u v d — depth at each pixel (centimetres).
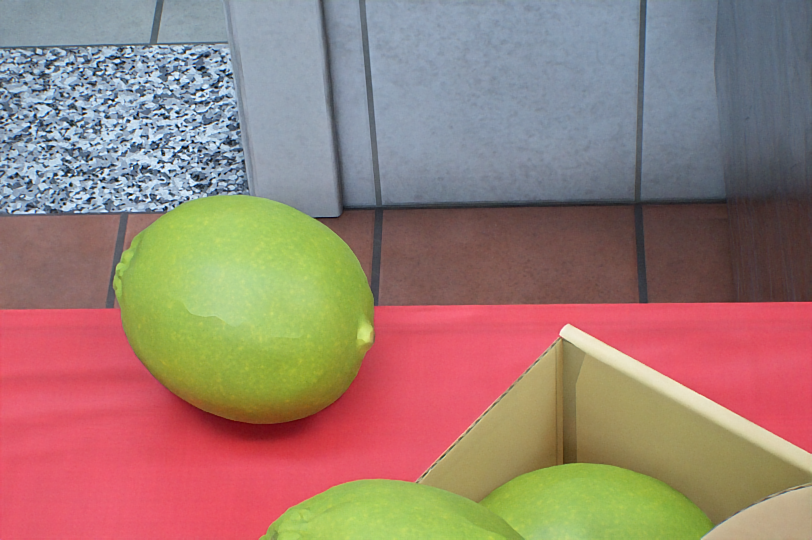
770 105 122.4
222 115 184.3
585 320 64.3
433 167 172.5
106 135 183.5
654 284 168.2
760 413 61.5
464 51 164.1
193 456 61.8
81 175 180.5
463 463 53.1
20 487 61.4
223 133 182.8
